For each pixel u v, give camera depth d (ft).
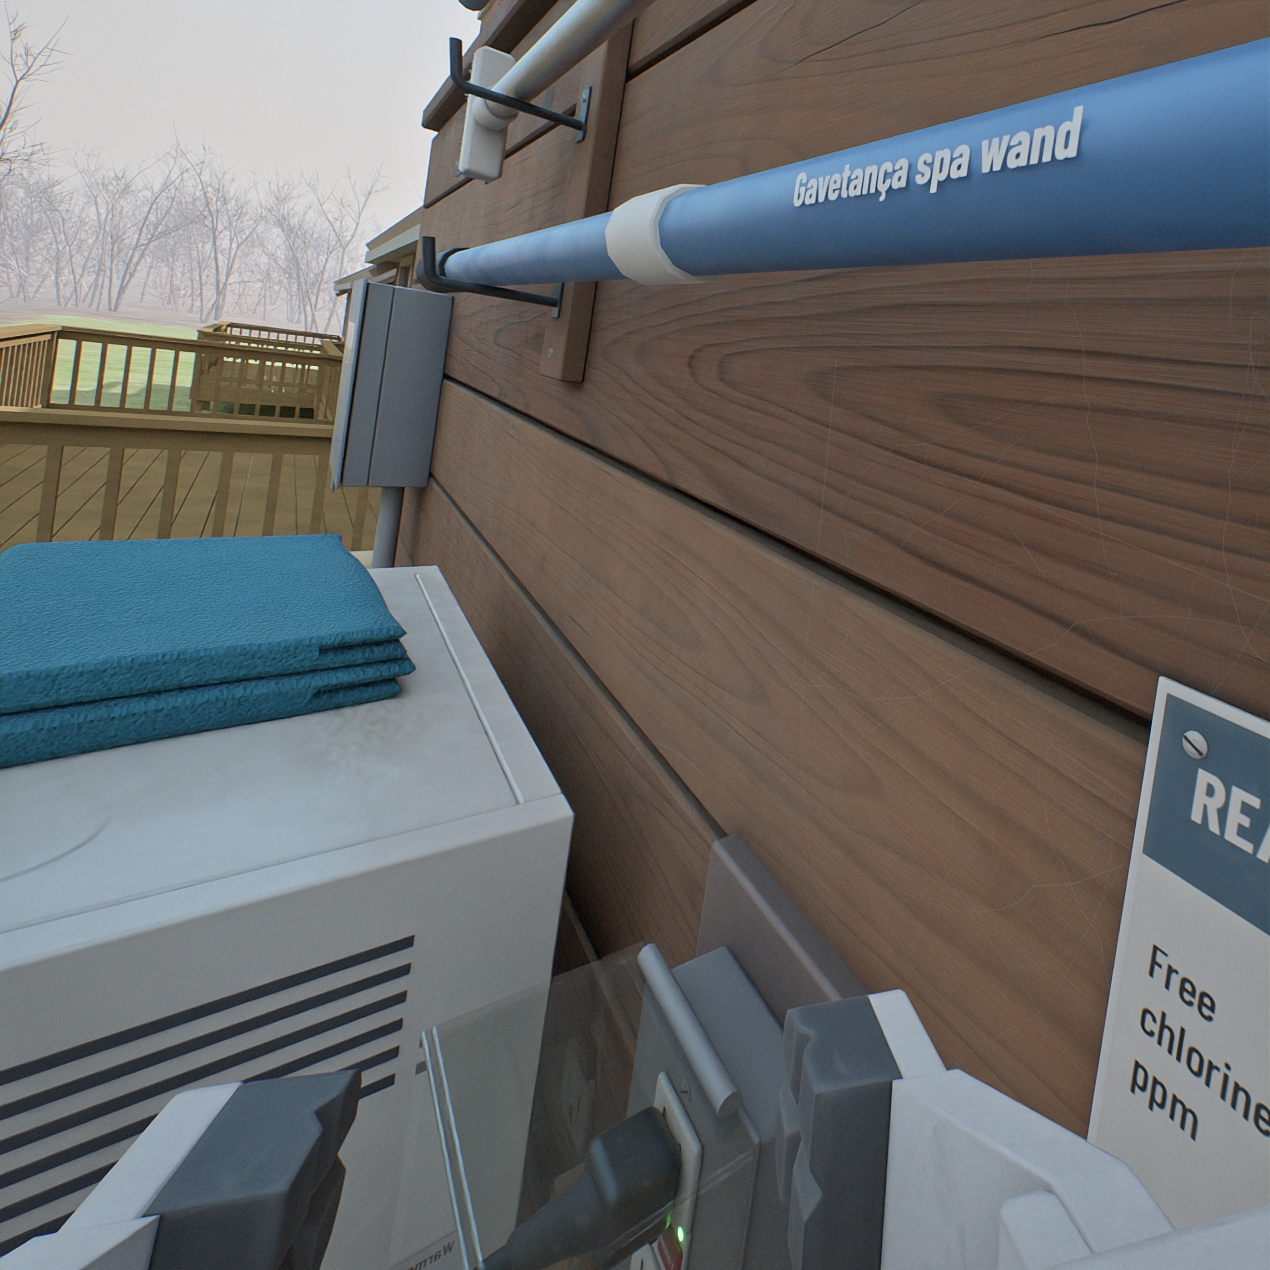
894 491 0.881
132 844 0.924
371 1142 0.979
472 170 1.998
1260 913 0.521
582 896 1.489
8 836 0.908
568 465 1.841
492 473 2.447
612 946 1.356
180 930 0.827
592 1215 0.736
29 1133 0.765
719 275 0.911
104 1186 0.190
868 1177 0.239
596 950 1.443
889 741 0.843
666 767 1.299
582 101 1.829
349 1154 0.964
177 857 0.914
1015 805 0.701
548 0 2.539
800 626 1.002
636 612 1.428
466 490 2.732
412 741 1.237
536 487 2.037
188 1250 0.185
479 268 1.668
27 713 1.046
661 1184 0.765
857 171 0.554
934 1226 0.226
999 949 0.698
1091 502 0.671
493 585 2.285
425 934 0.994
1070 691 0.714
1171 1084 0.556
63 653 1.110
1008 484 0.748
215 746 1.146
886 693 0.856
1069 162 0.406
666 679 1.298
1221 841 0.546
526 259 1.336
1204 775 0.561
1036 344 0.738
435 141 4.411
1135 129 0.372
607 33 1.302
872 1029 0.271
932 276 0.869
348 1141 0.961
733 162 1.304
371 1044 0.966
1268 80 0.326
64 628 1.194
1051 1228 0.191
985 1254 0.214
